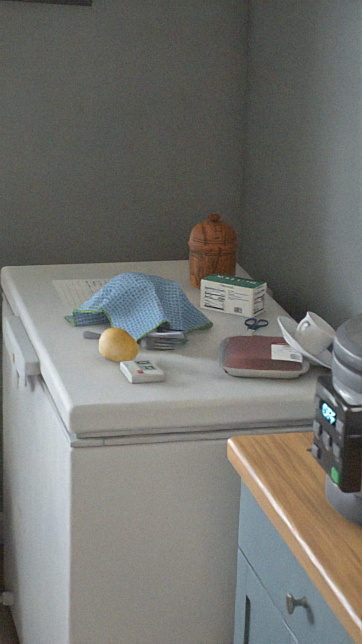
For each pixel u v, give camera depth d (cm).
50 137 395.0
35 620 337.9
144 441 286.4
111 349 302.7
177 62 396.7
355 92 324.5
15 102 390.4
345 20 328.5
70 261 405.8
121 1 389.0
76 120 395.2
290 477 237.5
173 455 288.6
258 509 245.8
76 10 387.1
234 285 334.9
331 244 343.2
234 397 288.9
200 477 291.1
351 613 198.2
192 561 296.0
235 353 299.8
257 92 393.2
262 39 387.1
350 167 329.3
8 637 375.0
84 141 397.3
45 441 312.4
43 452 315.7
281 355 299.1
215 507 293.7
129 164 401.7
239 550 257.8
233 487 293.3
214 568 297.5
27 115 392.0
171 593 297.0
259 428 292.1
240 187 410.4
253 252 402.7
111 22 389.9
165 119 400.4
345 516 219.9
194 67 398.1
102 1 387.9
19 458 352.4
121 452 286.0
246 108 403.4
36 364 311.9
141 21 391.6
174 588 296.8
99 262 407.6
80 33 389.0
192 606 298.8
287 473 239.0
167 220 408.5
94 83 393.5
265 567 243.3
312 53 350.3
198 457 289.8
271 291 362.7
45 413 310.8
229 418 288.9
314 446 225.7
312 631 221.6
